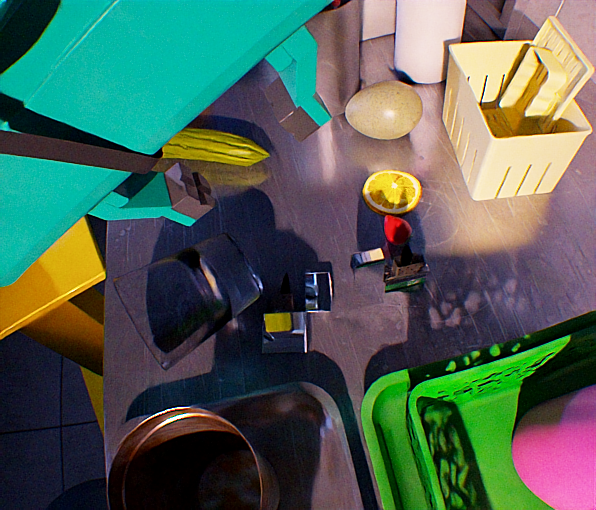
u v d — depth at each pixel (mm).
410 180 417
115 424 342
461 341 331
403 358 332
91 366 833
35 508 1060
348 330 352
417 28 431
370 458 298
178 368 359
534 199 385
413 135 451
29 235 133
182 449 266
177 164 166
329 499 286
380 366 332
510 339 324
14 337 1368
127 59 96
